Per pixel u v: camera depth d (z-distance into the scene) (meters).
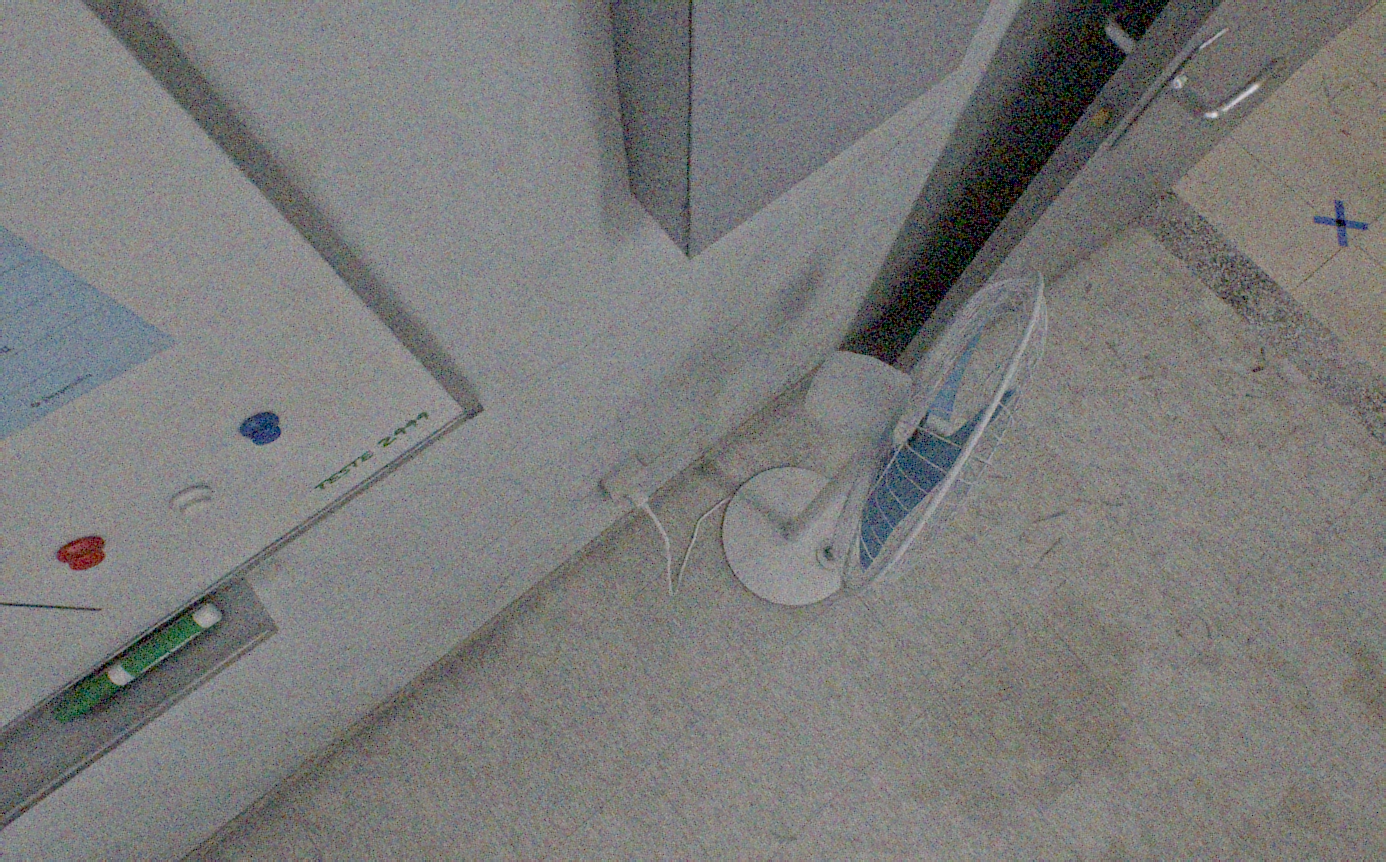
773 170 0.537
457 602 1.238
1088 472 1.744
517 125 0.441
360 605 0.930
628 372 0.901
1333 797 1.571
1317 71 2.091
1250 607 1.672
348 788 1.492
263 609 0.625
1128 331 1.850
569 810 1.497
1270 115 2.045
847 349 1.764
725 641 1.600
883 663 1.603
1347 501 1.751
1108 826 1.535
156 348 0.382
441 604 1.181
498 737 1.529
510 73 0.406
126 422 0.410
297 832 1.468
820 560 1.622
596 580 1.624
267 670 0.896
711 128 0.436
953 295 1.218
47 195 0.291
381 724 1.527
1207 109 0.774
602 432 1.024
